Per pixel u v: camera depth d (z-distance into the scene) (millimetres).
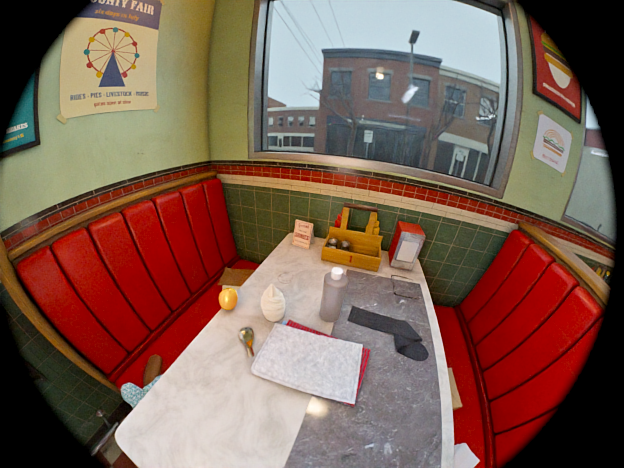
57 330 231
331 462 170
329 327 476
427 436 183
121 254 490
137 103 477
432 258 788
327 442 208
